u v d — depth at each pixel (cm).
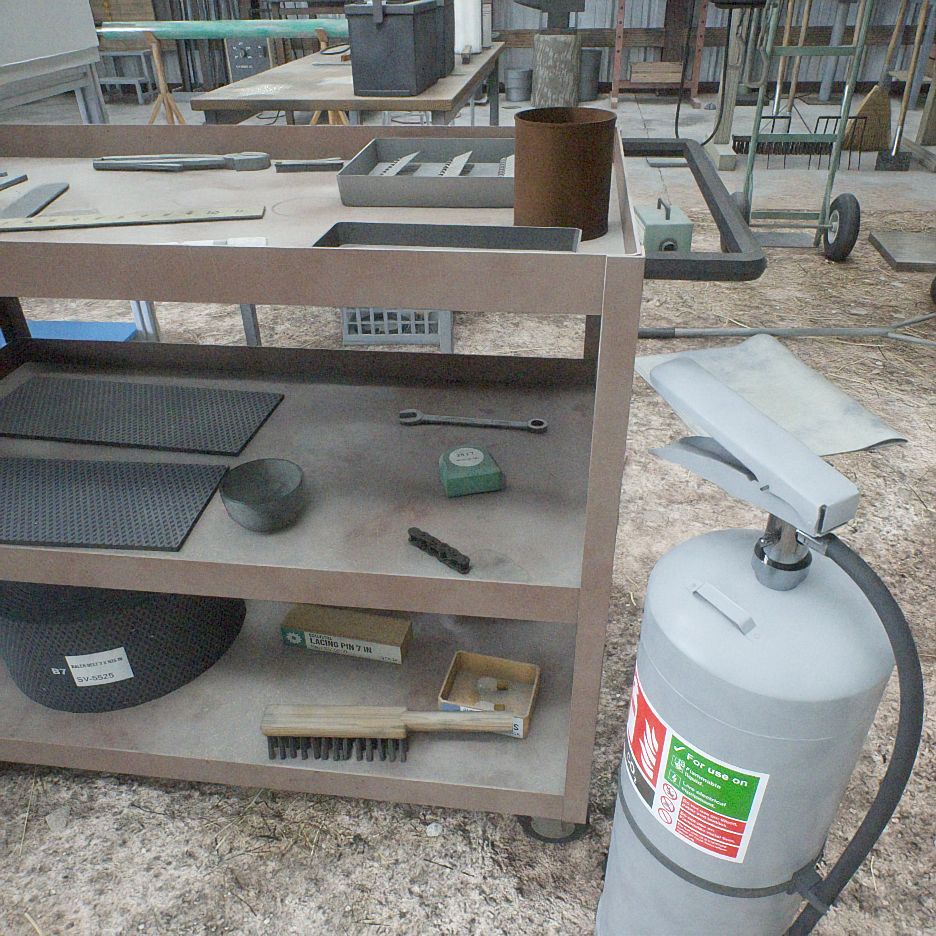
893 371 233.9
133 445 112.9
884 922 102.0
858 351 245.9
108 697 114.9
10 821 116.2
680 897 76.2
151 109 672.6
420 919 103.3
